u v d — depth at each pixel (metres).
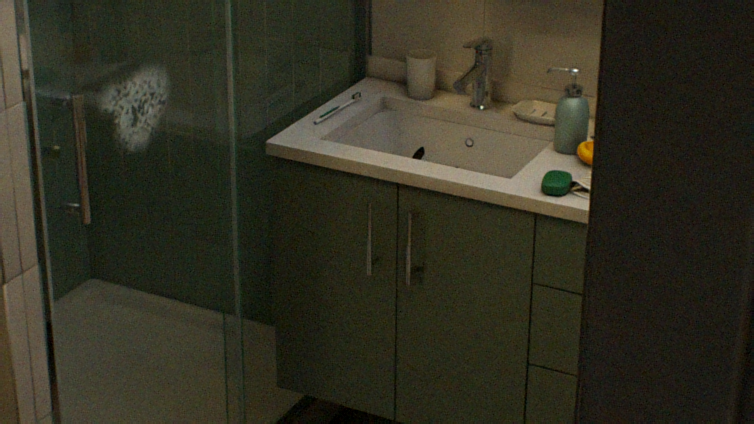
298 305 3.528
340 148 3.352
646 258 0.661
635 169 0.648
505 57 3.586
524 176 3.226
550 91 3.549
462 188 3.195
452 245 3.274
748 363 0.673
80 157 2.710
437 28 3.640
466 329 3.337
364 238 3.373
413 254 3.328
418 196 3.267
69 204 2.772
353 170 3.304
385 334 3.444
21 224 2.676
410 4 3.649
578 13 3.462
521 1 3.515
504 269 3.236
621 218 0.659
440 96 3.644
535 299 3.228
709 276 0.650
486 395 3.378
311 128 3.455
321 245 3.434
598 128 0.650
